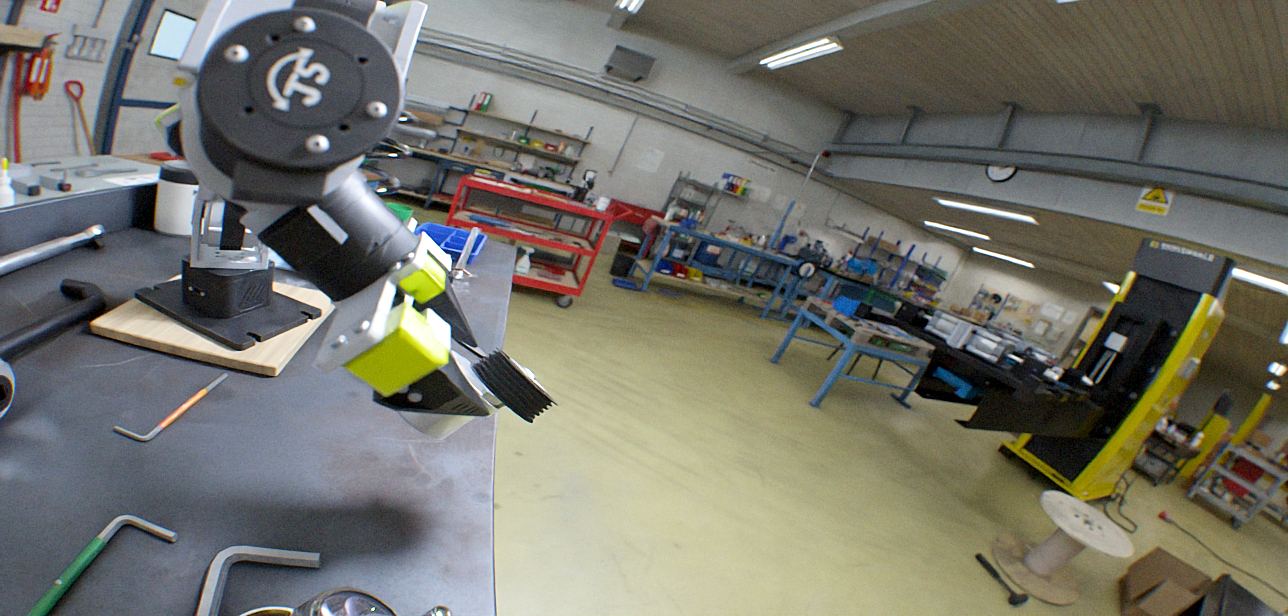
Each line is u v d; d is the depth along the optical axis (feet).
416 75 16.450
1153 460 10.596
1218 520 7.315
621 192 21.465
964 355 4.757
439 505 0.855
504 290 2.508
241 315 1.121
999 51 9.788
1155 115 8.142
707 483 5.399
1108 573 4.463
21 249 0.731
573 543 3.705
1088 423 6.498
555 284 10.201
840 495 5.868
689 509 4.756
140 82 5.316
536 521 3.851
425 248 0.608
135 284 1.048
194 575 0.404
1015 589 4.042
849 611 3.483
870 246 25.566
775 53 15.682
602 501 4.477
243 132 0.244
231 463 0.681
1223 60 4.482
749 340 13.023
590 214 9.719
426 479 0.921
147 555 0.378
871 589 3.880
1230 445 8.113
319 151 0.296
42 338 0.543
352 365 0.407
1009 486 7.441
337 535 0.654
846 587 3.869
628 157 20.793
